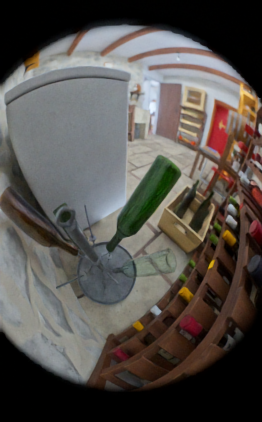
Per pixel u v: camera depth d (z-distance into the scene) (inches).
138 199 35.76
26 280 6.13
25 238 10.28
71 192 17.33
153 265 21.81
